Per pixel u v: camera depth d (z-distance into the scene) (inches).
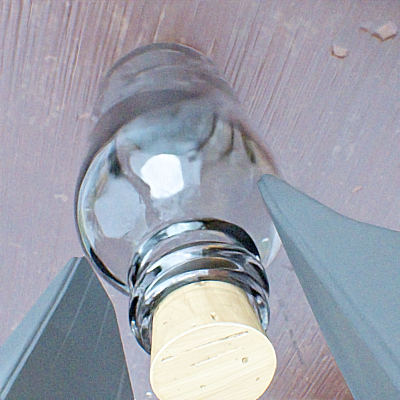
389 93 6.06
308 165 6.38
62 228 6.32
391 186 6.71
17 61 5.29
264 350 2.25
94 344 2.90
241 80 5.73
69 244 6.45
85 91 5.54
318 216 2.26
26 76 5.38
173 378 2.24
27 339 2.39
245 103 5.87
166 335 2.19
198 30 5.39
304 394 8.51
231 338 2.18
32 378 2.22
